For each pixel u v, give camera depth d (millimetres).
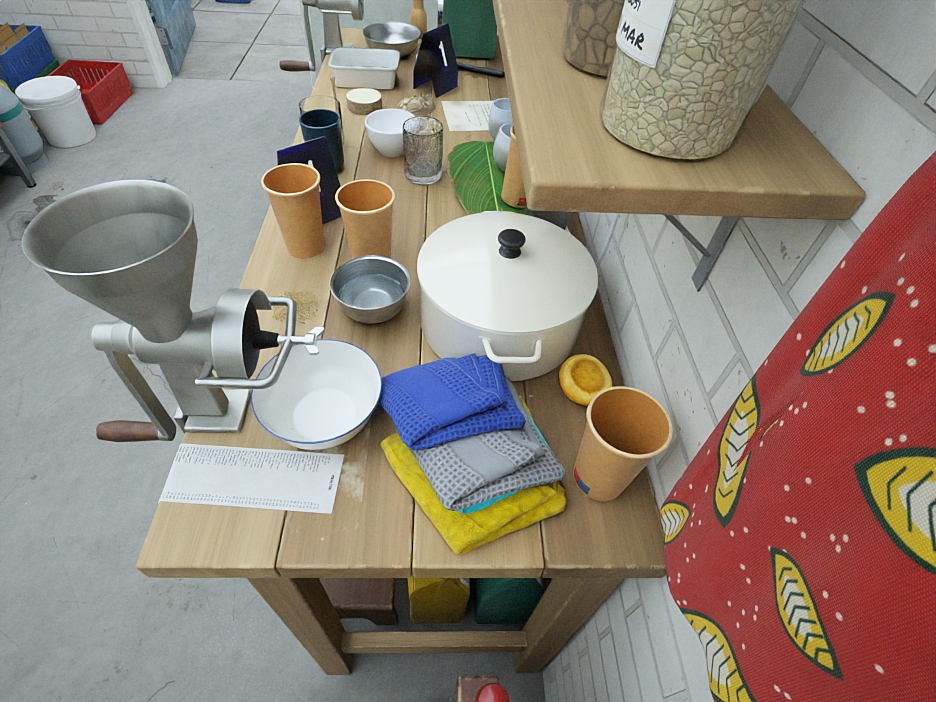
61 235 488
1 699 1201
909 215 254
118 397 1741
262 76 3350
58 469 1568
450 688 1254
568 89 417
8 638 1280
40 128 2643
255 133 2886
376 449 673
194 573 584
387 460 663
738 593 364
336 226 967
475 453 597
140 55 3038
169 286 479
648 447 599
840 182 345
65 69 2963
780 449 316
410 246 940
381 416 705
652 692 653
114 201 513
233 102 3106
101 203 508
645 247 701
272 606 798
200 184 2550
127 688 1225
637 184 332
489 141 1192
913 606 225
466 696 606
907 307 235
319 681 1252
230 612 1339
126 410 1710
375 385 685
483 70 1415
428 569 585
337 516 614
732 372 491
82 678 1234
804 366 314
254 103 3110
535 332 667
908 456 234
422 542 599
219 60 3475
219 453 658
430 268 722
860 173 346
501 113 1119
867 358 256
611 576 613
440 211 1012
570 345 752
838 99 367
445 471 578
